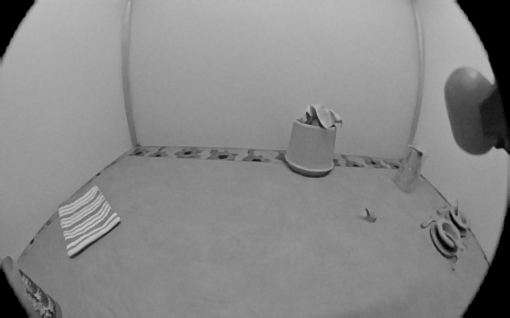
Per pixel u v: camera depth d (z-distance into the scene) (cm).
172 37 46.8
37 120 17.2
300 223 31.7
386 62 41.5
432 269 12.4
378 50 40.0
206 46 48.8
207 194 40.2
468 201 16.0
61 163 28.8
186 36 46.8
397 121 52.0
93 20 24.1
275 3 38.6
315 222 31.6
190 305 16.5
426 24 19.5
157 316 13.7
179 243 26.7
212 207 36.1
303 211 34.8
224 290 19.4
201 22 44.0
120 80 52.0
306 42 44.9
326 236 28.0
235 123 61.9
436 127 35.4
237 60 50.8
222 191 41.5
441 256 13.3
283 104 56.9
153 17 41.7
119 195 37.0
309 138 43.4
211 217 33.4
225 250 26.2
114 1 27.7
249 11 41.2
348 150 62.0
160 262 22.4
